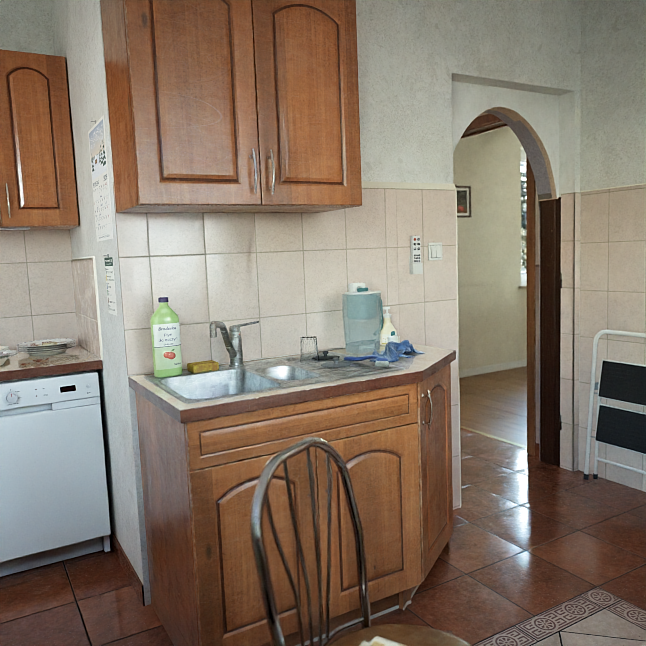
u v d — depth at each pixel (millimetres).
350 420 1936
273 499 1819
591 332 3284
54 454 2471
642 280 3011
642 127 2949
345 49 2120
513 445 3913
